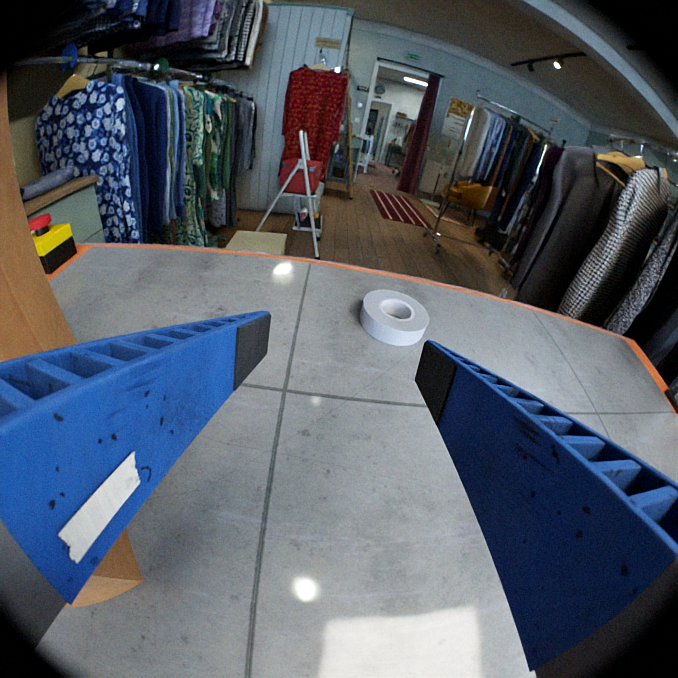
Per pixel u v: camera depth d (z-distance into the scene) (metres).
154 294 0.272
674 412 0.276
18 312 0.065
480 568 0.129
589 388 0.278
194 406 0.064
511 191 1.984
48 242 0.252
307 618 0.103
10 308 0.059
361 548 0.137
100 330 0.220
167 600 0.093
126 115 0.545
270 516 0.144
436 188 4.367
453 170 2.113
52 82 0.406
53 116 0.433
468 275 2.273
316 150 1.974
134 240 0.806
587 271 0.601
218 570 0.114
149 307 0.256
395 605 0.112
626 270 0.642
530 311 0.396
